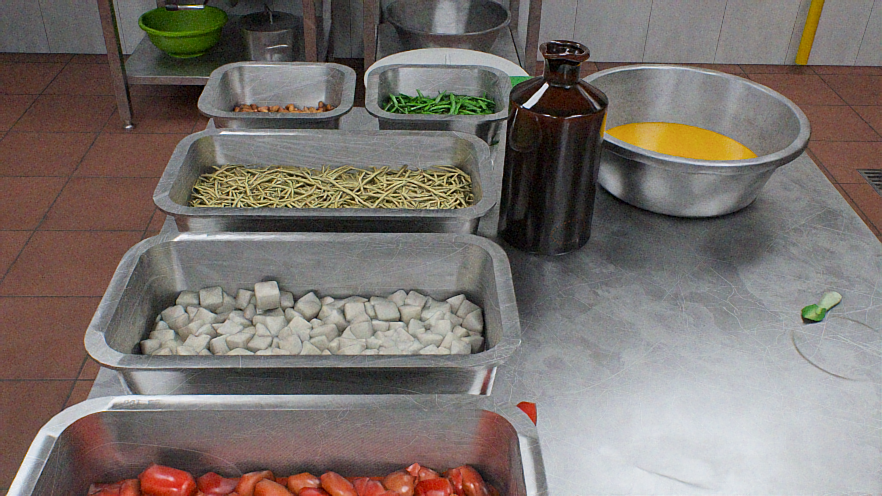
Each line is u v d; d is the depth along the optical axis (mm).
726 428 709
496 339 675
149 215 2436
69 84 3169
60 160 2687
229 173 909
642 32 3460
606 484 656
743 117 1088
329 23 3282
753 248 937
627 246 932
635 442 693
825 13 3444
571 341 796
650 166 934
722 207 968
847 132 3036
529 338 797
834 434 707
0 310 2061
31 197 2497
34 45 3396
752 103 1077
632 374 760
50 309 2070
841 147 2935
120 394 720
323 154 922
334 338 720
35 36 3375
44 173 2616
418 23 3200
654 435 700
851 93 3330
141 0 3312
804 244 946
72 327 2017
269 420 577
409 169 934
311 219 796
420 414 580
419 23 3203
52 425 554
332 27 3340
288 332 721
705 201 954
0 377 1870
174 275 751
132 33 3383
